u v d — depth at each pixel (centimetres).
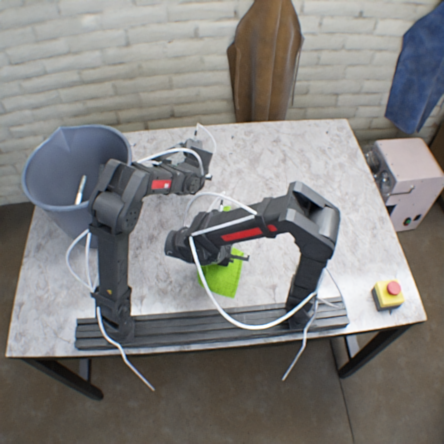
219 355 167.3
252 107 176.5
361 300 100.4
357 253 109.0
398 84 177.7
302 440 145.1
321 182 125.0
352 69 170.4
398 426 146.3
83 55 147.9
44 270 105.9
